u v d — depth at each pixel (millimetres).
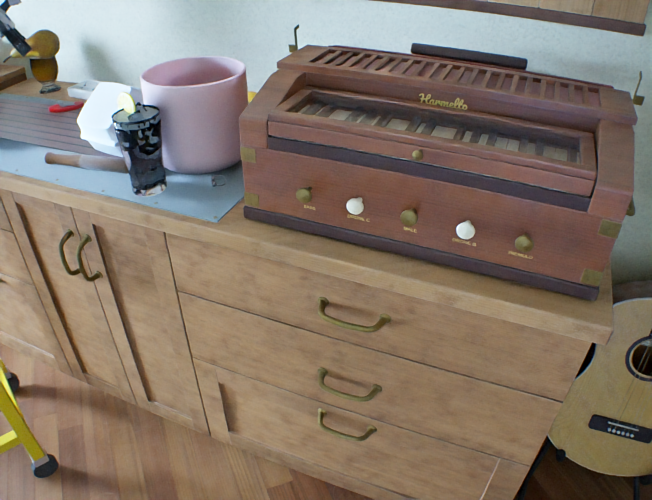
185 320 1100
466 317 800
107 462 1373
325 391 1047
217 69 1042
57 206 1062
